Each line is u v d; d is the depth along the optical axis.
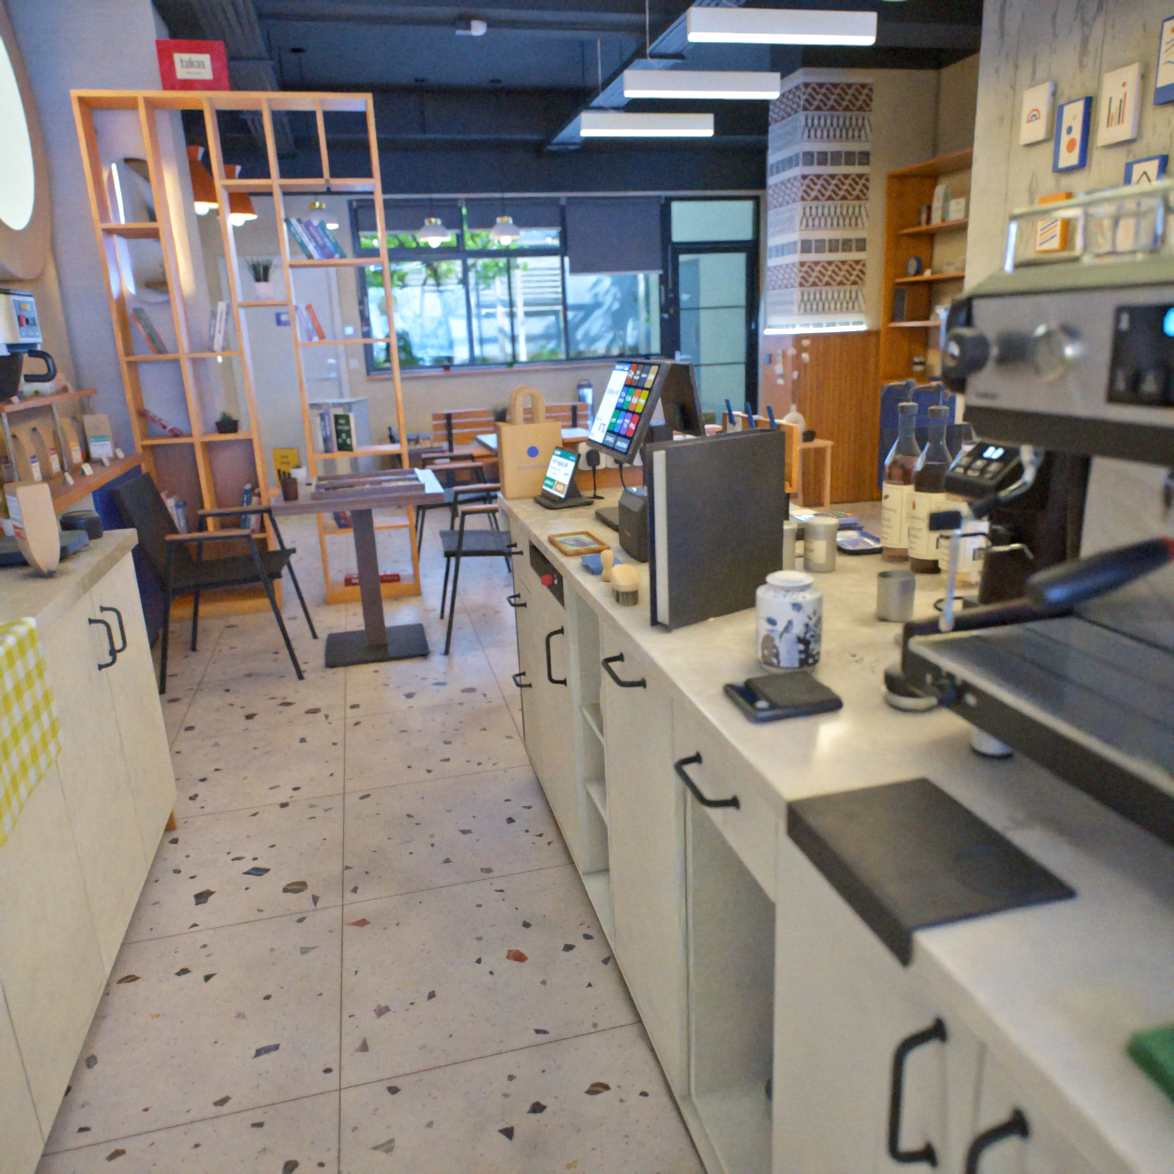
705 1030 1.490
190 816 2.745
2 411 3.013
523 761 2.997
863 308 6.550
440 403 8.534
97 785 1.967
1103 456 0.776
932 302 6.565
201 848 2.567
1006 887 0.747
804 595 1.196
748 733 1.061
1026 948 0.683
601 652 1.736
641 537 1.818
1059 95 3.692
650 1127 1.608
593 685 2.066
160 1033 1.882
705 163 8.546
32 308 2.066
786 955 1.022
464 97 7.362
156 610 4.204
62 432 3.700
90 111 4.208
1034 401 0.825
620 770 1.692
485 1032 1.844
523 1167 1.542
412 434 8.317
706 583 1.436
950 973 0.665
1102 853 0.797
